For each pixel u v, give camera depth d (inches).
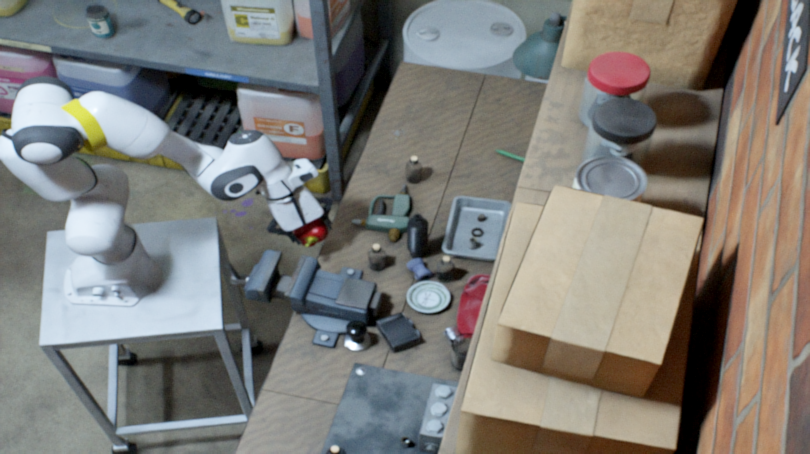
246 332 125.24
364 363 92.39
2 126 151.14
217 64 127.12
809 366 27.06
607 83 53.65
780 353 30.52
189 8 130.97
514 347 39.37
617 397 40.04
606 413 39.62
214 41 129.63
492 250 99.82
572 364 39.05
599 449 40.21
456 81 114.01
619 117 52.16
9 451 124.06
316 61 120.60
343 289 92.73
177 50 128.65
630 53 55.03
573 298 38.74
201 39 129.86
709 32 55.00
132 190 148.72
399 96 112.63
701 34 55.26
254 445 87.58
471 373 40.70
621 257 39.89
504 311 38.42
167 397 128.42
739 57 56.70
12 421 126.48
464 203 102.62
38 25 131.52
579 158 56.04
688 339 41.63
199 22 131.79
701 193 54.53
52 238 102.92
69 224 86.24
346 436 87.90
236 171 85.82
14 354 132.22
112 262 93.10
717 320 42.56
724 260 44.61
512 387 40.31
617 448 39.71
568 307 38.50
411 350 93.19
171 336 96.93
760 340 33.63
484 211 102.74
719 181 52.22
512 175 105.73
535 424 39.36
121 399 128.27
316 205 92.63
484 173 105.91
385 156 107.35
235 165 85.94
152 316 97.31
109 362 122.75
